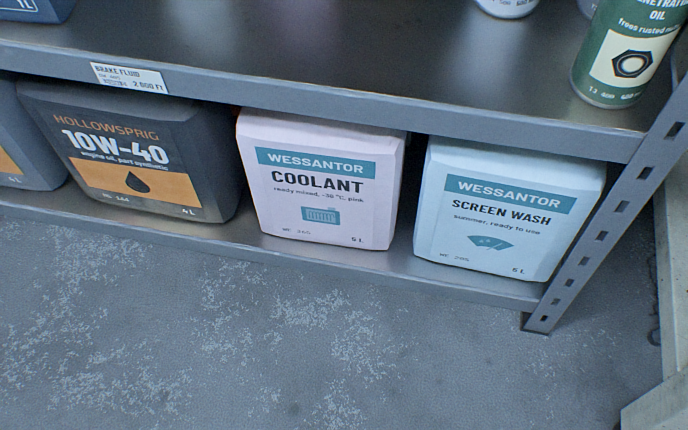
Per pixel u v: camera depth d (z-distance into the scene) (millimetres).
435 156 674
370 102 559
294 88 565
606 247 675
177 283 966
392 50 583
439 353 898
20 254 1000
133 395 878
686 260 746
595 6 582
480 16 604
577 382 872
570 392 865
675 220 775
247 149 716
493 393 867
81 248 1003
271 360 899
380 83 562
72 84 719
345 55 581
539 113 540
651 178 562
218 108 763
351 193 752
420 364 891
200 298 952
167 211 895
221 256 989
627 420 790
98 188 884
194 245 910
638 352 892
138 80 601
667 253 758
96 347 916
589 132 532
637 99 539
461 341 907
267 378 886
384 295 947
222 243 889
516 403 859
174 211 890
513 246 772
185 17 613
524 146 566
